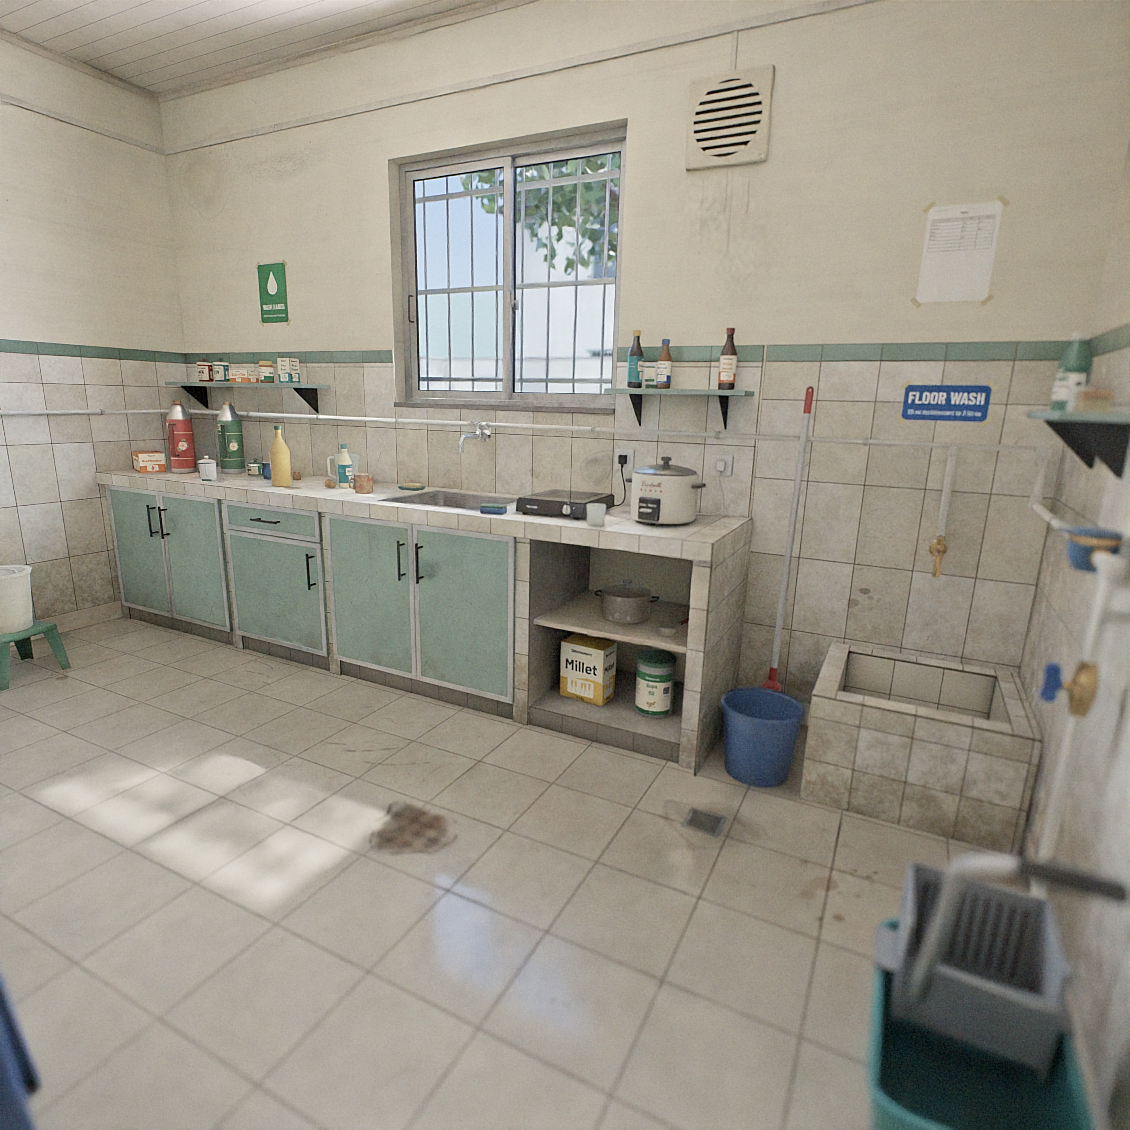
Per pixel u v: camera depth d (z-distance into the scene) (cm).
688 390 255.8
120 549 375.4
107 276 362.3
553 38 269.7
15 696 288.0
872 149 228.9
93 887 178.7
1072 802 159.2
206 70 343.3
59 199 338.2
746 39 239.2
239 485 328.9
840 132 232.0
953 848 203.1
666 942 165.1
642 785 232.5
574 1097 127.8
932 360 232.4
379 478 356.0
